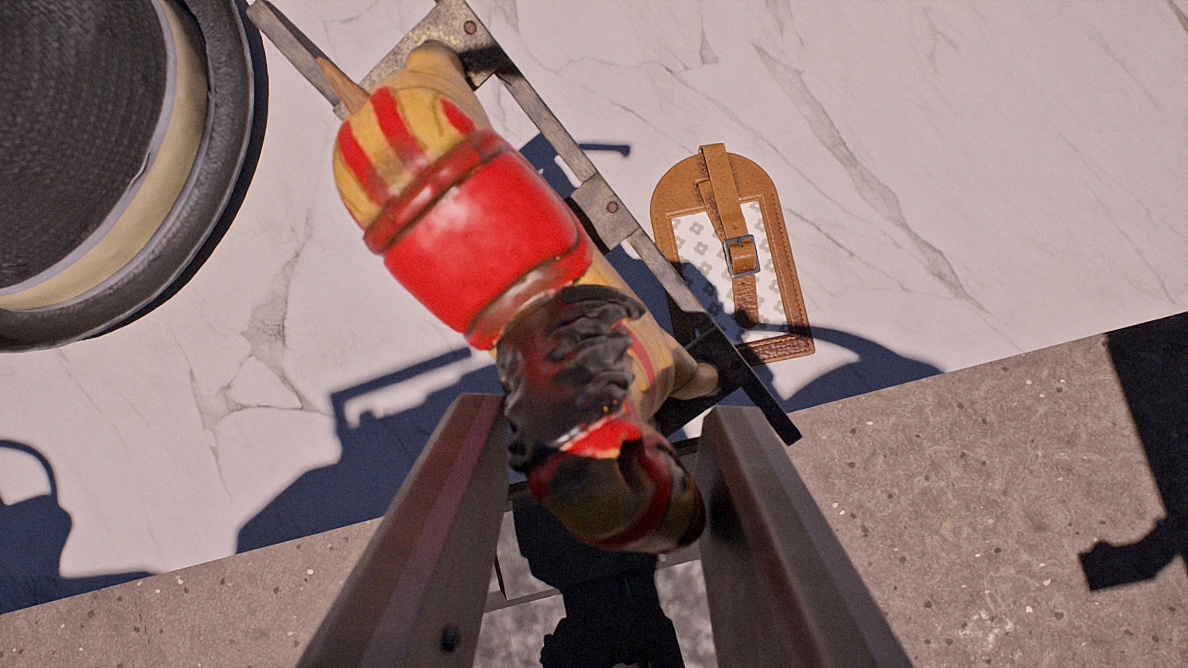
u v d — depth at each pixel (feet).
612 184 1.048
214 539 1.032
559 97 1.078
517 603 2.754
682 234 1.016
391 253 0.270
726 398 0.982
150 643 3.490
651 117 1.057
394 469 1.018
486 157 0.264
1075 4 1.013
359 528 3.463
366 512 1.013
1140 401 3.163
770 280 0.992
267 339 1.070
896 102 1.020
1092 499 3.124
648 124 1.056
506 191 0.265
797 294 0.982
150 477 1.057
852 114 1.024
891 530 3.195
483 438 0.258
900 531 3.190
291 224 1.095
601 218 0.475
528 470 0.218
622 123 1.061
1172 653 2.999
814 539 0.199
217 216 1.056
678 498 0.229
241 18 1.162
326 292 1.071
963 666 3.079
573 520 0.203
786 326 0.980
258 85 1.139
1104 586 3.066
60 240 0.985
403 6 1.132
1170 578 3.043
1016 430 3.202
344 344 1.056
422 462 0.237
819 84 1.036
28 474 1.079
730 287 0.997
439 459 0.239
